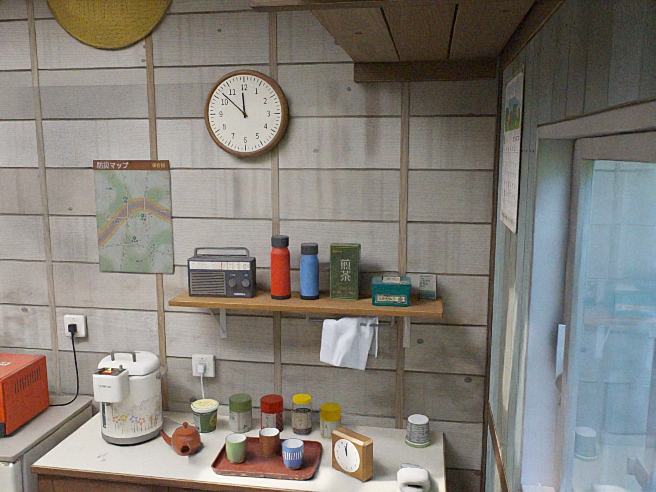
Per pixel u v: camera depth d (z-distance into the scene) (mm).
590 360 935
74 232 2320
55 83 2240
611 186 849
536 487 1325
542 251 1256
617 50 707
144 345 2344
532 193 1282
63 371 2422
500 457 1675
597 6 783
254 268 2108
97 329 2368
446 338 2140
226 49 2114
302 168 2135
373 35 1536
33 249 2361
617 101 702
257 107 2087
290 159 2136
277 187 2155
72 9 2107
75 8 2105
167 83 2169
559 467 1082
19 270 2386
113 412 2057
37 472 1958
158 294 2297
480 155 2026
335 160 2110
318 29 2051
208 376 2290
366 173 2099
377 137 2069
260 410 2304
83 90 2226
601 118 768
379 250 2132
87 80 2218
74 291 2359
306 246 2034
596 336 905
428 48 1731
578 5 908
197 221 2230
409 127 2051
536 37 1282
